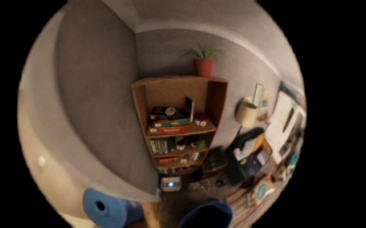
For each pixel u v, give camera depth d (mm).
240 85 665
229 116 878
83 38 85
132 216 343
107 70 239
